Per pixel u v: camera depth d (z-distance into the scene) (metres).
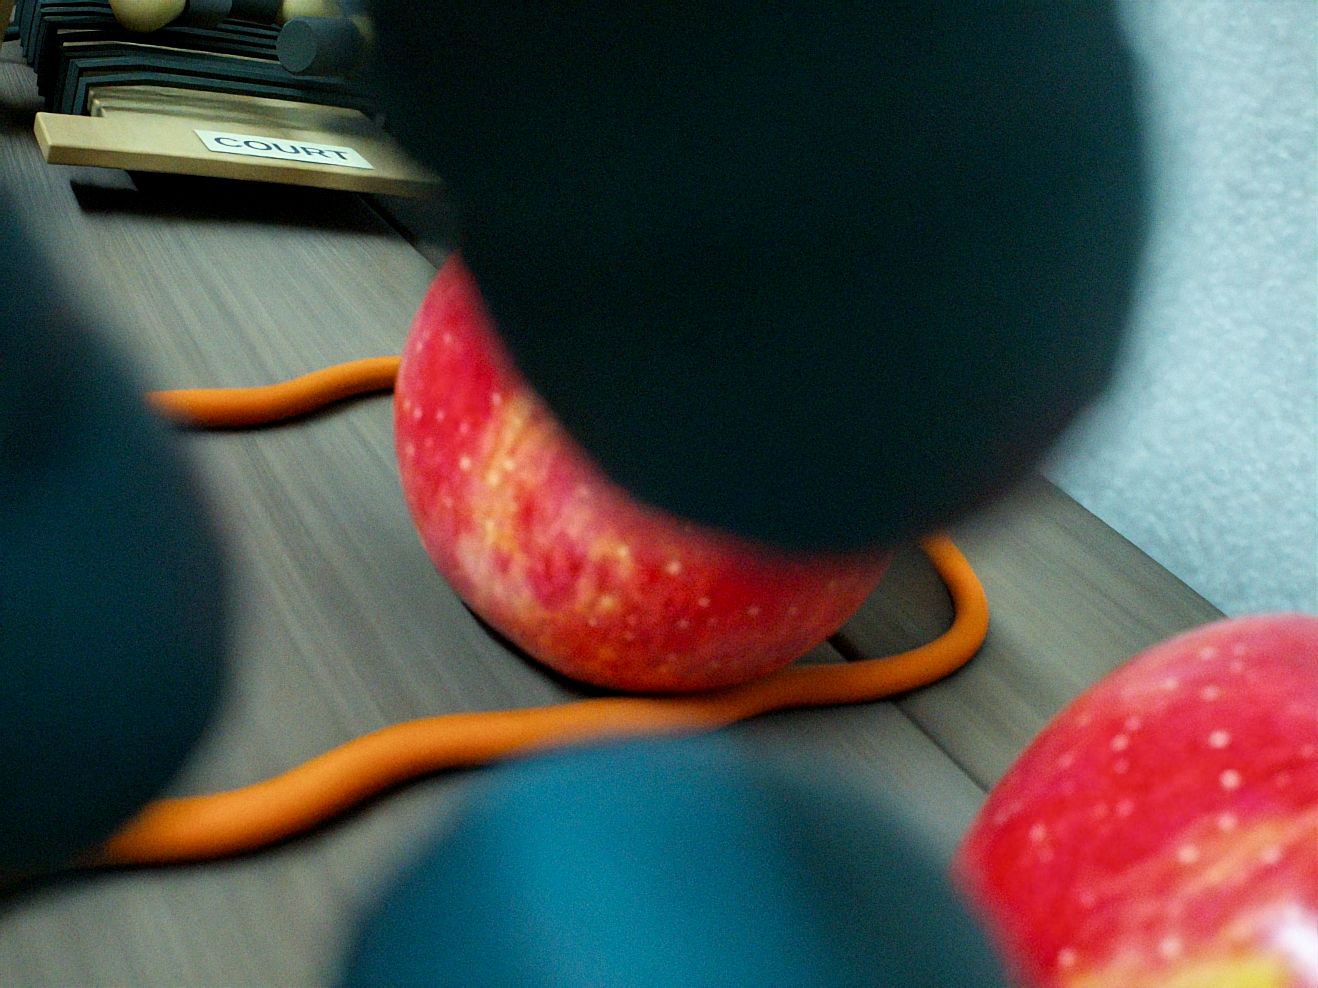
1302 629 0.101
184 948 0.107
